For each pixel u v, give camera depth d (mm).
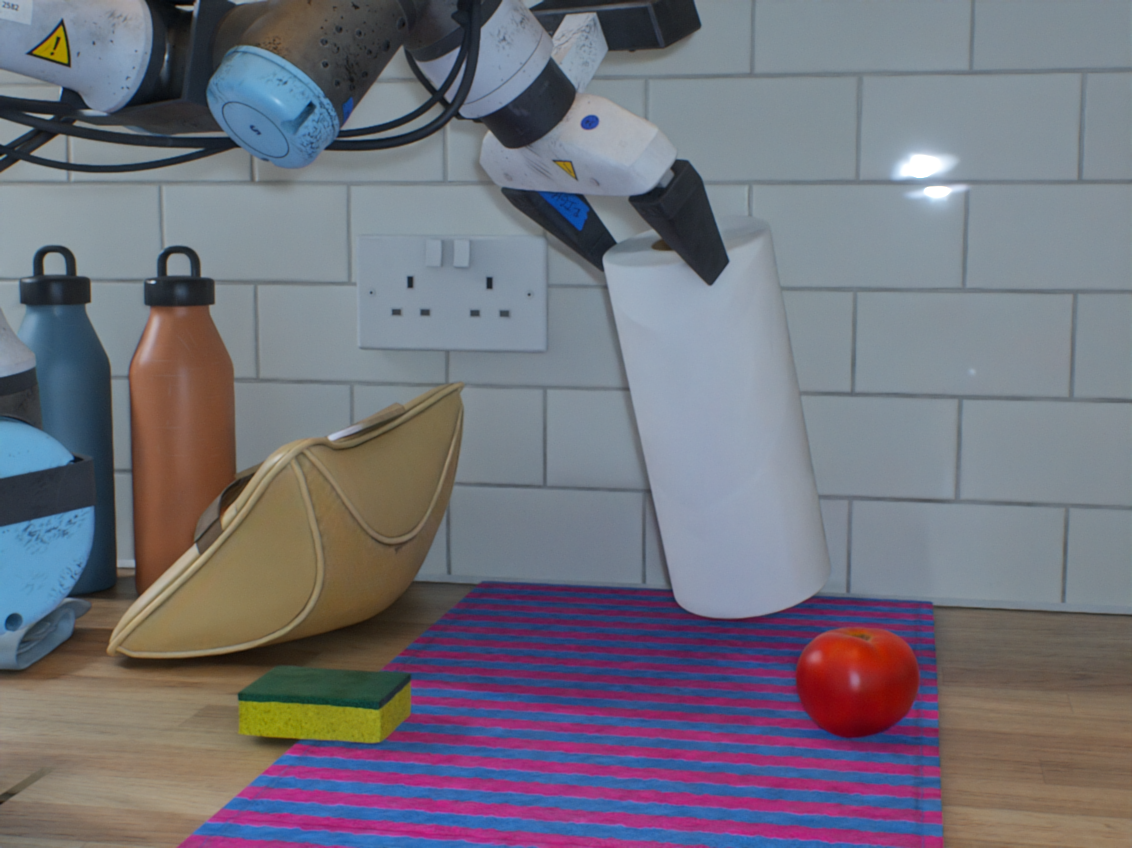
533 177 952
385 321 1269
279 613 1050
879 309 1205
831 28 1188
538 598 1223
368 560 1082
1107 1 1150
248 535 1033
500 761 864
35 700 985
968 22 1169
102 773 859
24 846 761
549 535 1274
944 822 792
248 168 1286
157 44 854
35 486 699
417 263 1259
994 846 762
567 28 937
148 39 850
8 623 707
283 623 1053
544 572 1278
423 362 1277
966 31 1170
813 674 883
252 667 1055
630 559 1263
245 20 822
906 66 1181
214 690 1005
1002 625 1164
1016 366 1191
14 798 822
